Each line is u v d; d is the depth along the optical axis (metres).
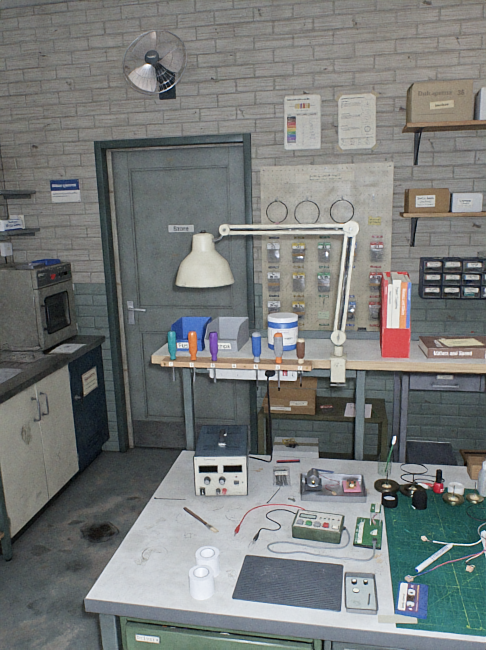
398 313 1.540
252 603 1.218
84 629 2.285
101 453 3.907
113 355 3.751
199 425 3.863
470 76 2.989
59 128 3.471
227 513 1.574
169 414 3.900
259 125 3.249
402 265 3.284
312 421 3.618
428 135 3.096
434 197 2.965
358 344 1.717
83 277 3.675
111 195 3.577
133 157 3.516
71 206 3.577
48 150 3.519
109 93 3.365
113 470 3.654
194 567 1.266
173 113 3.324
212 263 1.586
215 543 1.437
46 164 3.544
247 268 3.446
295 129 3.213
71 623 2.320
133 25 3.249
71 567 2.683
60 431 3.211
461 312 3.285
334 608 1.190
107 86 3.360
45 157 3.534
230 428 1.822
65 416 3.266
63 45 3.350
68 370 3.294
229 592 1.255
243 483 1.644
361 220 3.242
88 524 3.043
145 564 1.360
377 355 1.593
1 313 3.311
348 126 3.155
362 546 1.394
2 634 2.265
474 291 3.072
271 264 3.398
